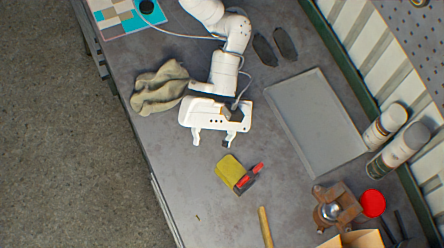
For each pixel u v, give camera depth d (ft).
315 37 4.797
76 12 6.217
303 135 4.431
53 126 7.675
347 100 4.566
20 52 8.121
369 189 3.949
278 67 4.671
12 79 7.951
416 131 3.448
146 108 4.378
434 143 3.762
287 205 4.229
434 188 3.936
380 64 4.077
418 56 3.382
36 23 8.315
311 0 4.720
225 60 3.740
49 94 7.856
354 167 4.344
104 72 5.921
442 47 3.053
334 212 4.039
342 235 3.357
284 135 4.440
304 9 4.873
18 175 7.416
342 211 3.770
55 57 8.082
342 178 4.309
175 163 4.348
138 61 4.678
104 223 7.186
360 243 3.563
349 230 3.962
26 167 7.457
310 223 4.177
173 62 4.375
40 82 7.928
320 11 4.715
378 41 3.982
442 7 2.868
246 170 4.330
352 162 4.360
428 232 4.059
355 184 4.291
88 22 5.157
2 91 7.880
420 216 4.126
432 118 3.609
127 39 4.760
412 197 4.173
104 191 7.341
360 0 3.966
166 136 4.429
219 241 4.129
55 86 7.903
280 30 4.749
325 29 4.638
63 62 8.049
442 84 3.215
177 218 4.191
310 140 4.415
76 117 7.724
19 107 7.783
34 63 8.047
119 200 7.298
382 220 4.135
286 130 4.405
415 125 3.464
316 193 4.066
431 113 3.600
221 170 4.190
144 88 4.389
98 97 7.837
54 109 7.770
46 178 7.402
